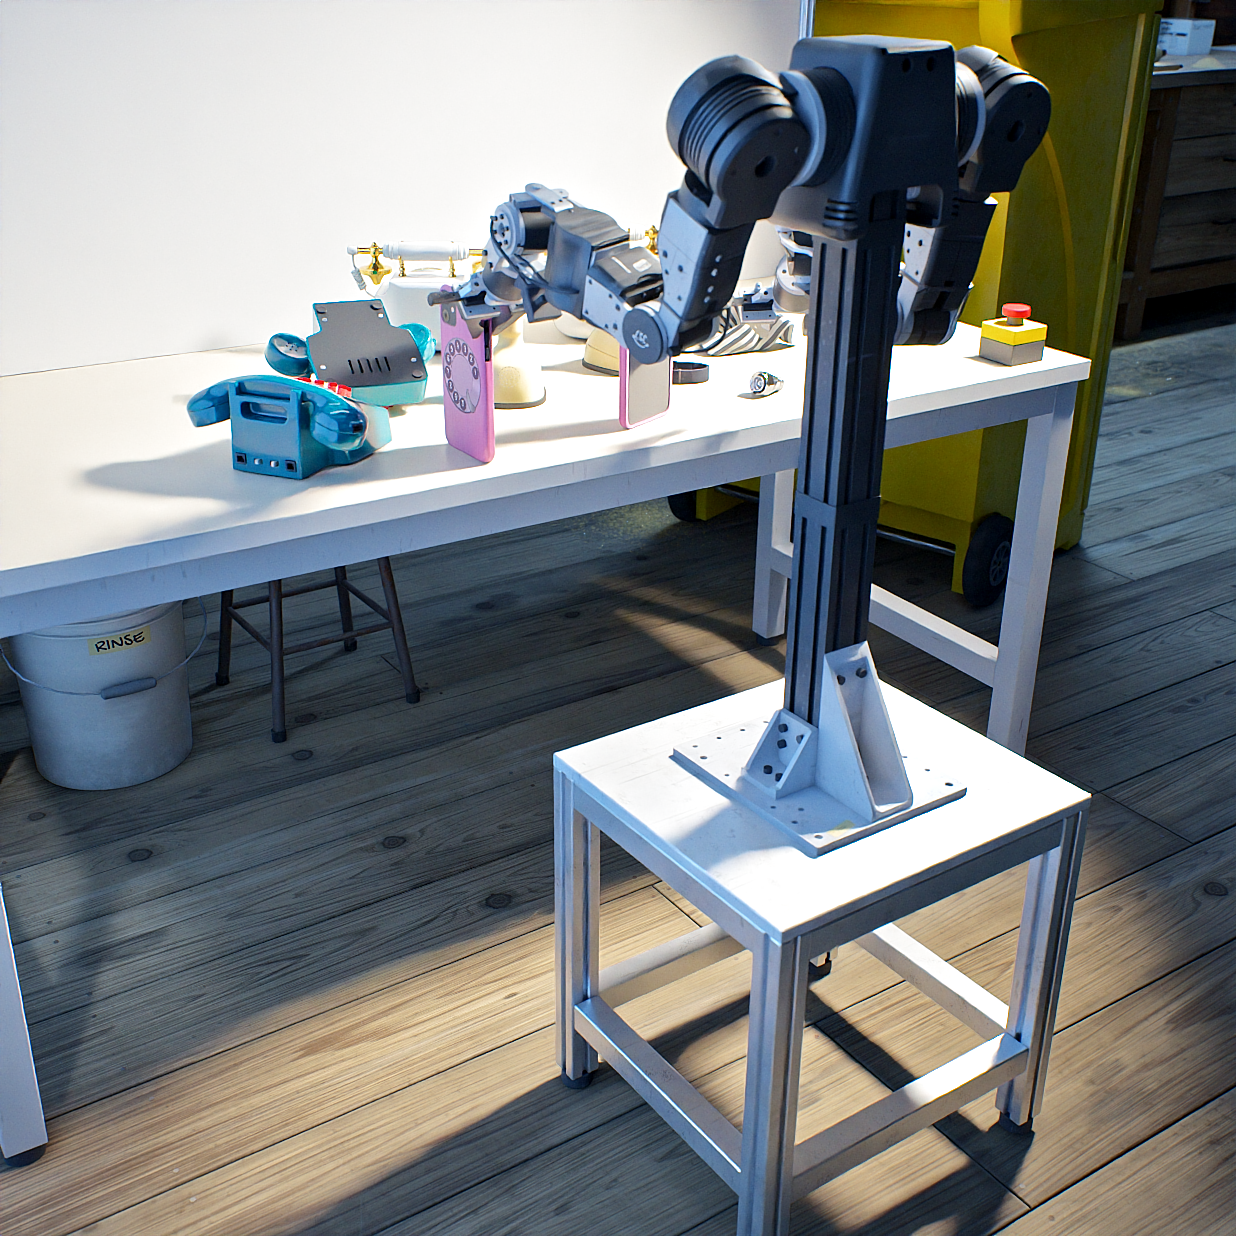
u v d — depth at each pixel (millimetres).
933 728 1792
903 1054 1971
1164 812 2518
